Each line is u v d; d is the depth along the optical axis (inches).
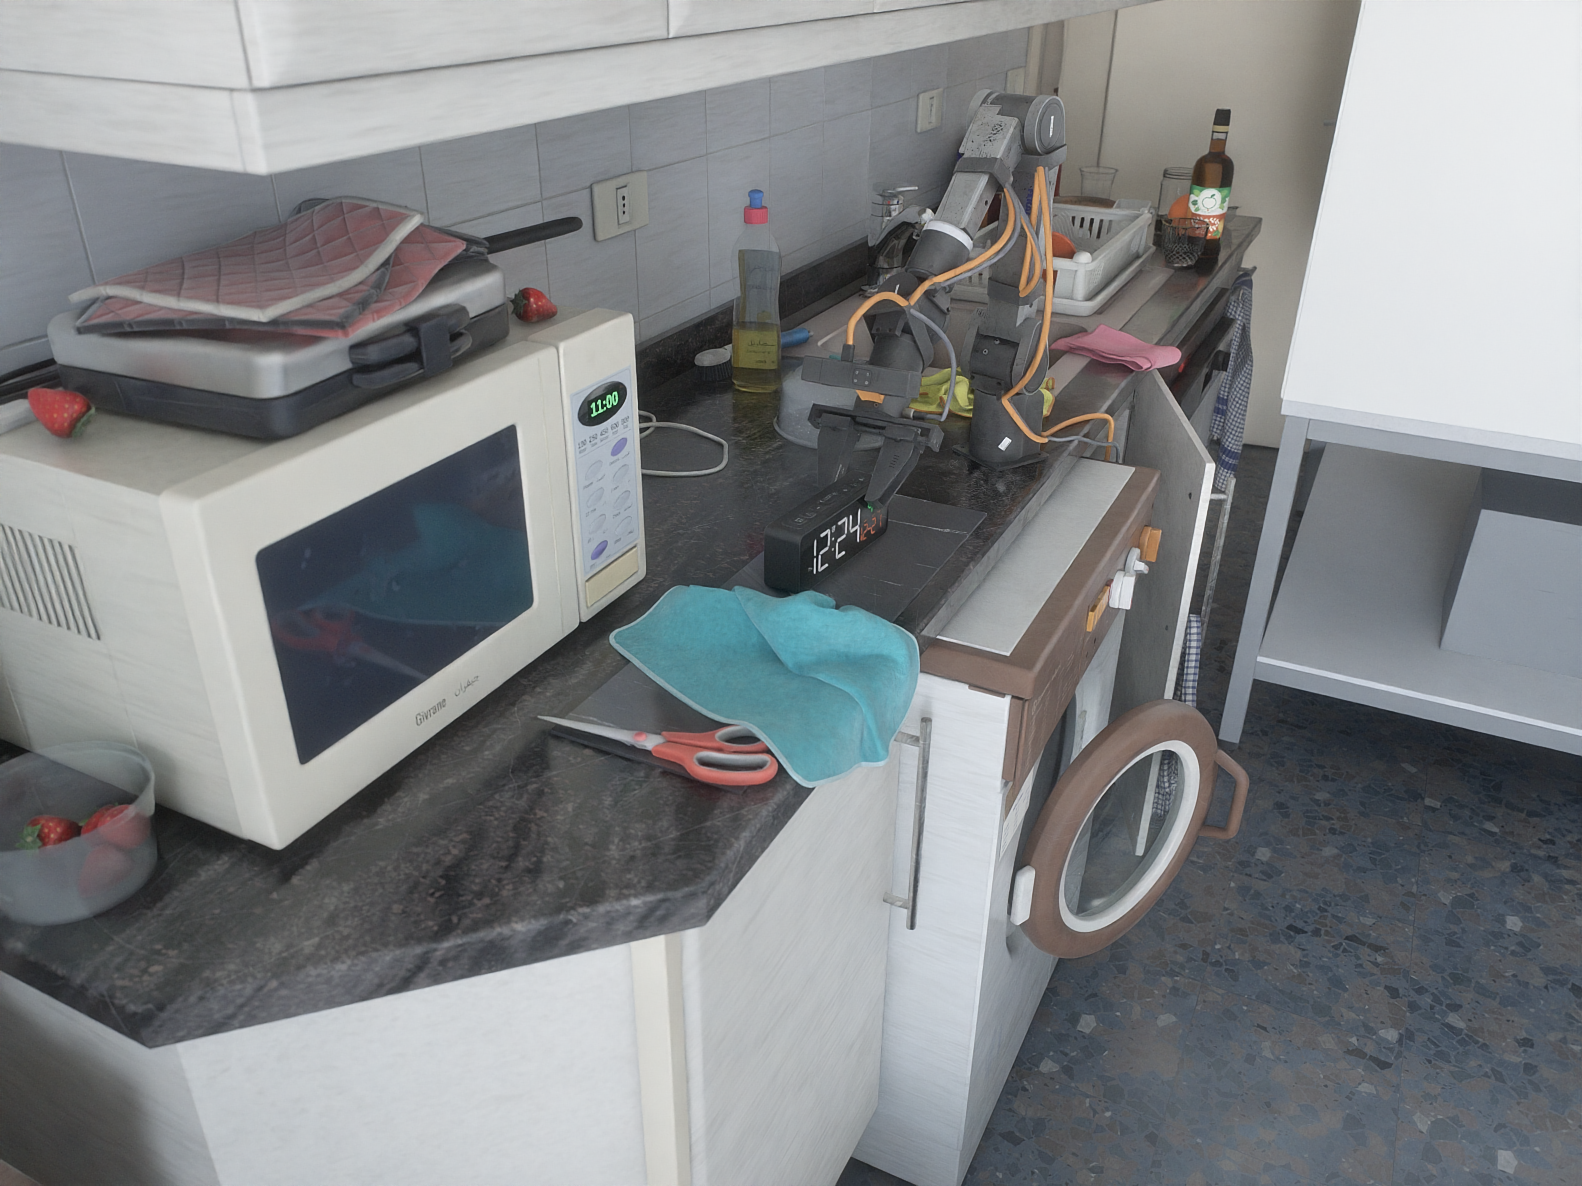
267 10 28.37
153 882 34.38
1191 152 148.41
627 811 37.36
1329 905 85.44
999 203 108.76
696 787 38.44
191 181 42.77
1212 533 138.03
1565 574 91.71
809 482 59.62
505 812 37.25
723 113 72.95
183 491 30.07
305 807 35.15
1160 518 77.34
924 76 98.91
